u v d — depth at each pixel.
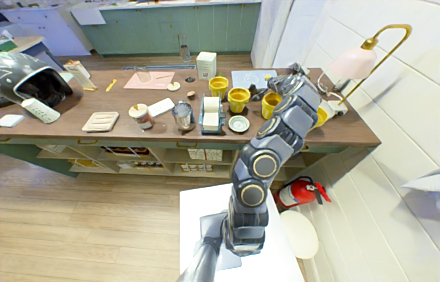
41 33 2.964
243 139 0.581
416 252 0.443
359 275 0.618
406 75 0.477
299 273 0.471
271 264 0.488
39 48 1.967
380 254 0.541
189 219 0.582
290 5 1.508
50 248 1.123
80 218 1.244
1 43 1.615
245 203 0.225
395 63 0.508
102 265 1.046
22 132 0.664
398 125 0.497
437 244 0.402
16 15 2.719
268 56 1.965
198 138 0.596
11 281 1.016
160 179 1.425
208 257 0.229
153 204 1.285
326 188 0.817
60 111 0.745
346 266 0.681
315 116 0.225
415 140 0.451
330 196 0.787
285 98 0.245
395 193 0.499
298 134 0.215
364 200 0.607
